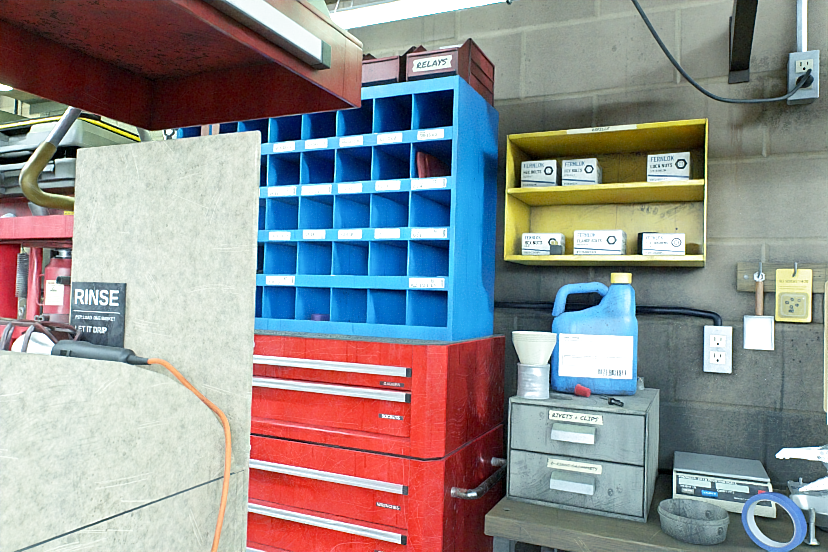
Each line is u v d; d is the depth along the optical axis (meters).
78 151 1.119
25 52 1.040
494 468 1.650
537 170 1.548
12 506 0.618
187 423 0.828
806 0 1.468
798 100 1.452
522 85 1.769
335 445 1.403
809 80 1.394
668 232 1.585
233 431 0.950
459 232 1.436
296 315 1.583
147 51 1.120
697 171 1.563
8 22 1.013
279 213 1.682
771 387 1.484
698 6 1.583
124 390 0.737
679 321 1.576
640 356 1.608
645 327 1.606
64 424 0.668
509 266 1.761
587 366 1.401
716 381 1.533
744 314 1.514
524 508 1.268
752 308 1.507
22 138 1.971
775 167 1.498
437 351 1.320
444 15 1.874
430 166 1.503
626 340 1.392
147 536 0.774
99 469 0.707
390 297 1.604
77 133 1.803
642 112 1.629
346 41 1.034
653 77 1.621
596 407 1.252
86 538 0.697
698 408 1.547
